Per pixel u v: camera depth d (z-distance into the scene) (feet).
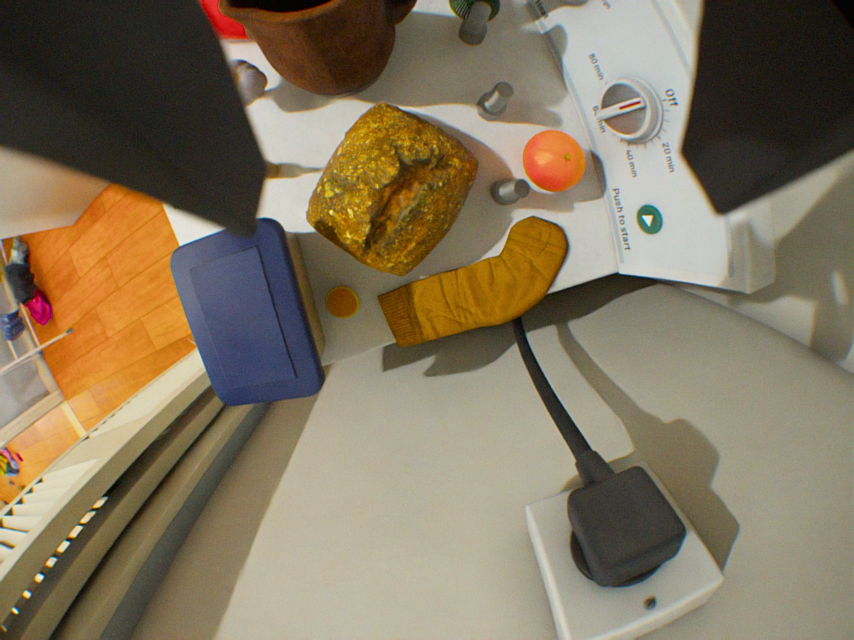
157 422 1.454
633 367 1.148
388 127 0.862
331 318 1.369
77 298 4.742
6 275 4.588
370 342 1.396
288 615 0.758
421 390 1.706
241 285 0.988
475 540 0.810
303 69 0.726
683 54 0.414
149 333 4.874
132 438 1.275
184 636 0.725
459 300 1.267
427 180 0.909
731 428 0.648
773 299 0.779
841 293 0.371
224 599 0.856
